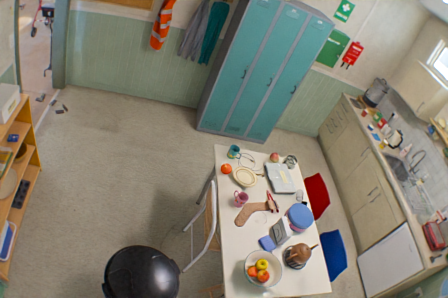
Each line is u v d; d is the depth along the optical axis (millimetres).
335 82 3460
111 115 3044
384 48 3055
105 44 2836
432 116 2577
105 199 2322
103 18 2594
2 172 1425
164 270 1512
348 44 3035
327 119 3892
